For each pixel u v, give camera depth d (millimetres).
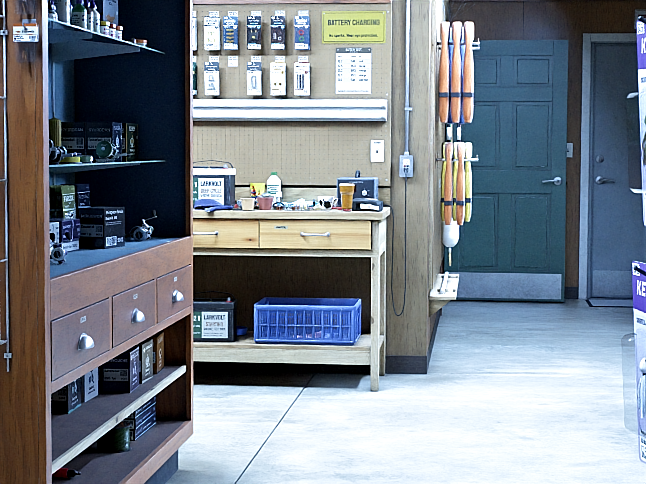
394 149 7560
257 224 7072
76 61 5318
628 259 11435
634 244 11422
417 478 5233
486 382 7371
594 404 6754
